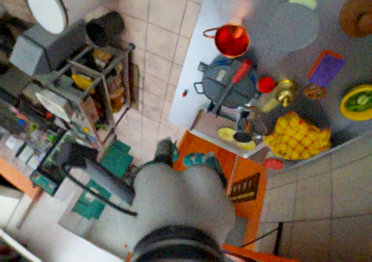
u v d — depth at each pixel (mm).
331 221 495
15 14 1946
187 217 103
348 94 436
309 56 450
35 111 1574
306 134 685
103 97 1771
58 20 912
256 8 413
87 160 118
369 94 412
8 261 1898
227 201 130
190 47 598
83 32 1786
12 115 3535
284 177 884
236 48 470
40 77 1676
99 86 1625
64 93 1291
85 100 1381
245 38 463
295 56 471
